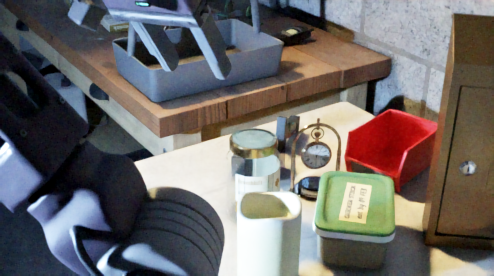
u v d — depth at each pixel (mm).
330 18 1707
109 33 1697
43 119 413
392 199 913
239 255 775
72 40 1648
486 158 864
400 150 1186
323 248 879
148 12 670
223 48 731
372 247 860
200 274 421
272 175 945
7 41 422
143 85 1317
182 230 437
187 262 417
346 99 1569
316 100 1544
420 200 1045
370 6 1569
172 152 1182
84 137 2554
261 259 750
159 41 750
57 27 1746
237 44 1572
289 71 1461
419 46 1471
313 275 877
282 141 1177
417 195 1059
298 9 1813
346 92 1560
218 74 748
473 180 882
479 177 878
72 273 2197
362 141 1127
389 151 1182
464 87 823
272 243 739
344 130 1268
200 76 1323
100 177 425
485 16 824
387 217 875
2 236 2378
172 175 1109
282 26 1757
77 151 428
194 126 1296
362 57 1548
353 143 1106
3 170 408
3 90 412
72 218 418
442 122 866
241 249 765
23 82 2578
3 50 416
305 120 1306
